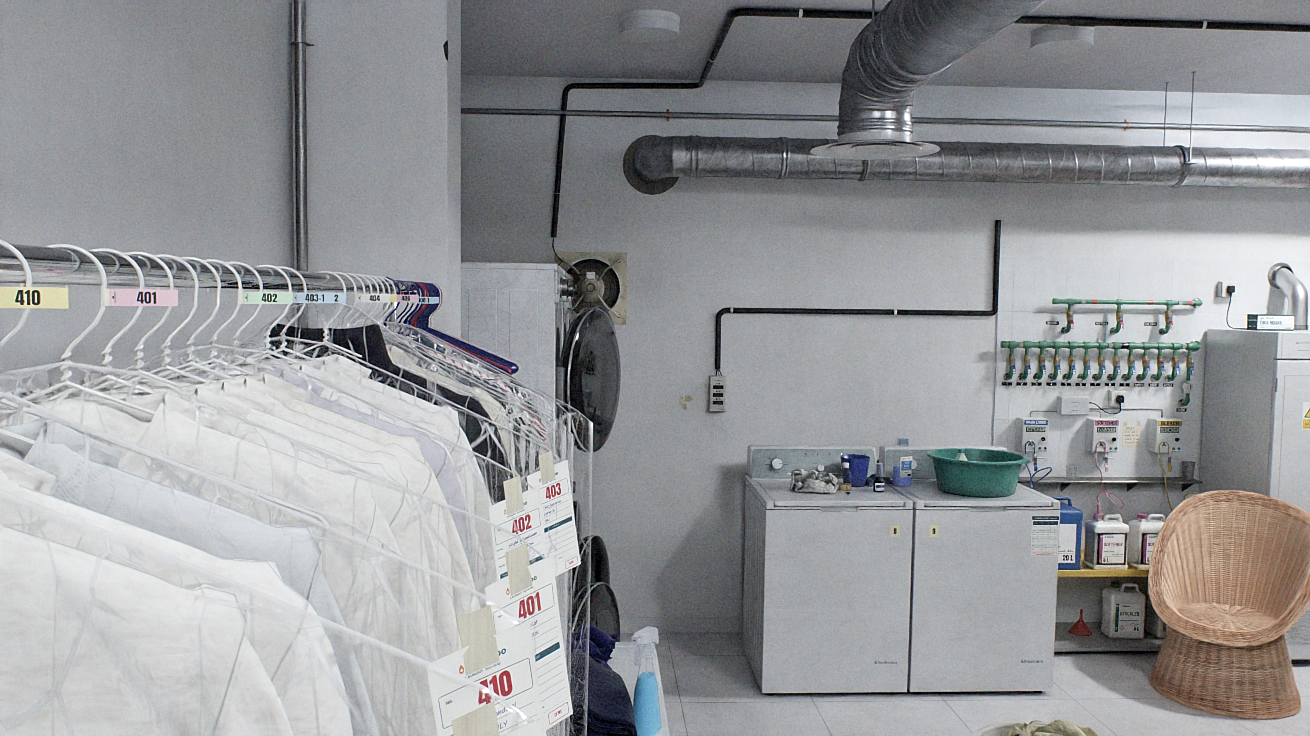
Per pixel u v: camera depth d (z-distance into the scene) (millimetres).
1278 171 5171
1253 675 4555
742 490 5610
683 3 4035
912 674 4738
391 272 2798
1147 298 5633
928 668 4739
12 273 631
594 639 2607
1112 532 5348
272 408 876
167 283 867
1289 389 5071
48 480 515
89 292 1664
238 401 861
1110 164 5125
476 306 3214
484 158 5420
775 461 5198
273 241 2610
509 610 838
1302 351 5060
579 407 3346
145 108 1863
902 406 5619
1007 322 5605
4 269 621
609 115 5407
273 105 2598
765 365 5567
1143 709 4625
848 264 5550
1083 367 5643
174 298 742
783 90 5468
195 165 2099
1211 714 4573
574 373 3309
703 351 5546
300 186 2738
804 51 4788
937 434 5639
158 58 1916
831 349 5578
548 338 3235
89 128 1658
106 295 723
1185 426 5694
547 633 872
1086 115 5554
